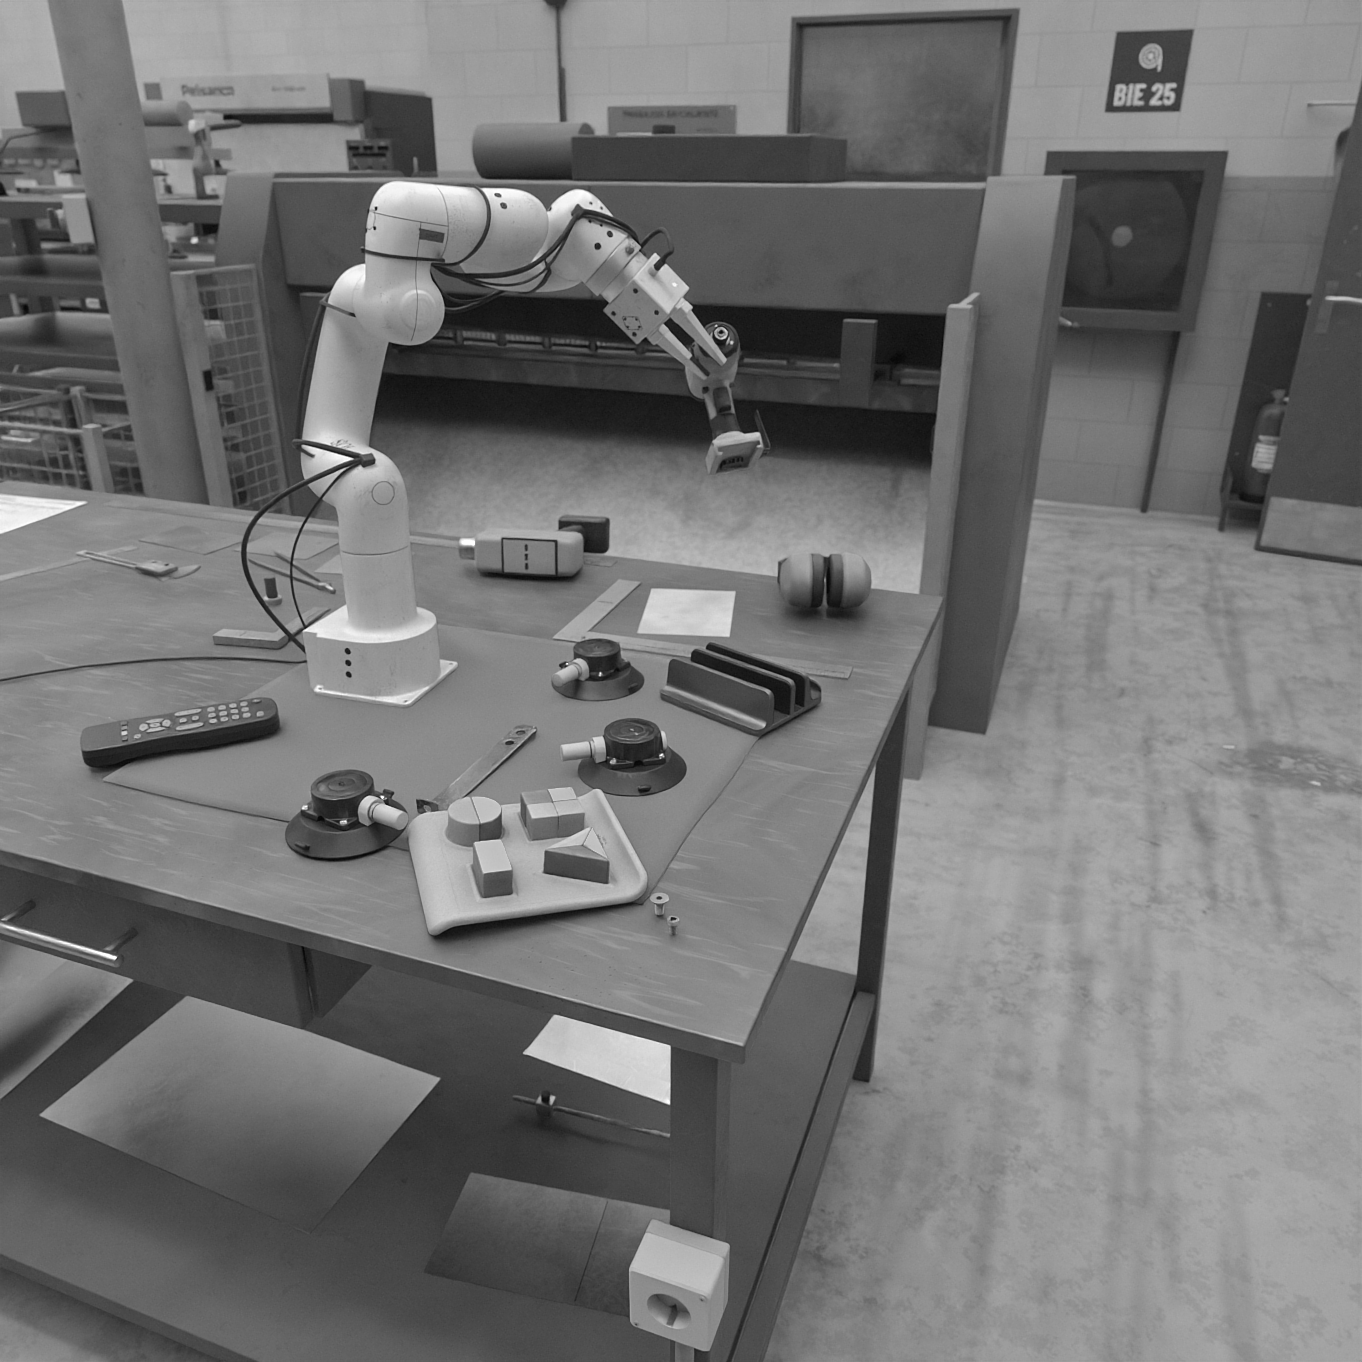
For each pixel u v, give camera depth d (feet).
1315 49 14.588
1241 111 15.120
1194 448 16.944
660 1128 5.365
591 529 6.125
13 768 3.860
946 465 8.593
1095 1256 5.486
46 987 6.257
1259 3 14.605
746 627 5.074
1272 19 14.623
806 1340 5.087
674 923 3.015
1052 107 15.866
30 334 15.494
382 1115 5.423
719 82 17.277
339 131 29.471
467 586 5.552
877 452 11.448
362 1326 4.443
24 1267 4.701
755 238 9.817
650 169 10.223
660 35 17.310
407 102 30.507
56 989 6.242
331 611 5.232
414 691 4.363
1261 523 15.470
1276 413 15.878
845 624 5.113
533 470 12.332
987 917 7.967
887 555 10.809
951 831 8.998
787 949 2.991
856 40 28.291
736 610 5.268
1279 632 12.903
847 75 28.671
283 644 4.854
